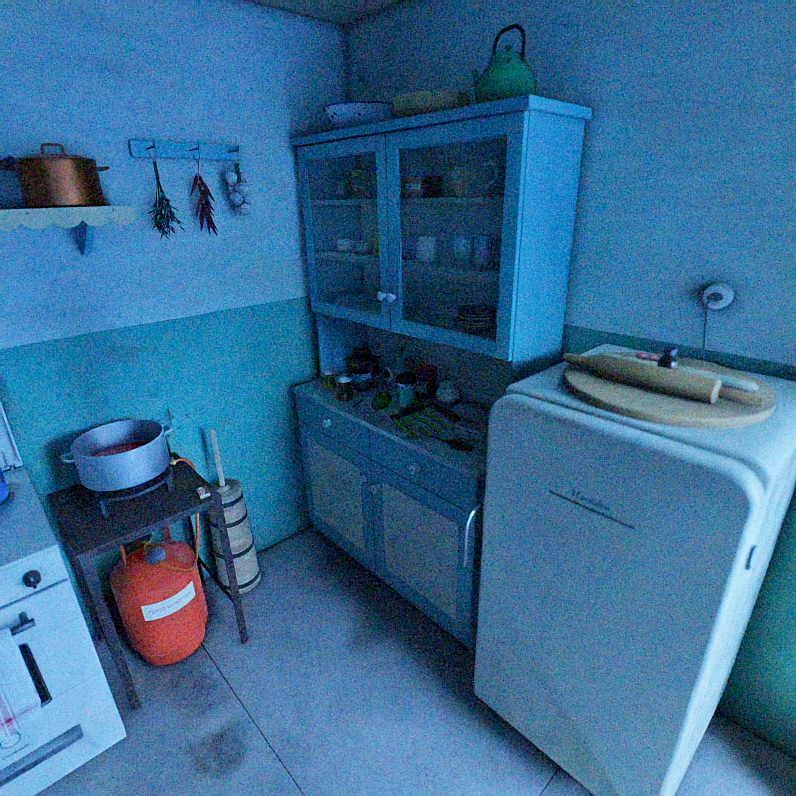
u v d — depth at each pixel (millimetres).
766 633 1479
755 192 1209
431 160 1900
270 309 2173
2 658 1180
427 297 2119
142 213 1726
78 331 1688
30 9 1385
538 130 1311
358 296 2315
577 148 1462
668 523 945
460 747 1580
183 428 2043
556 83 1489
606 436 992
